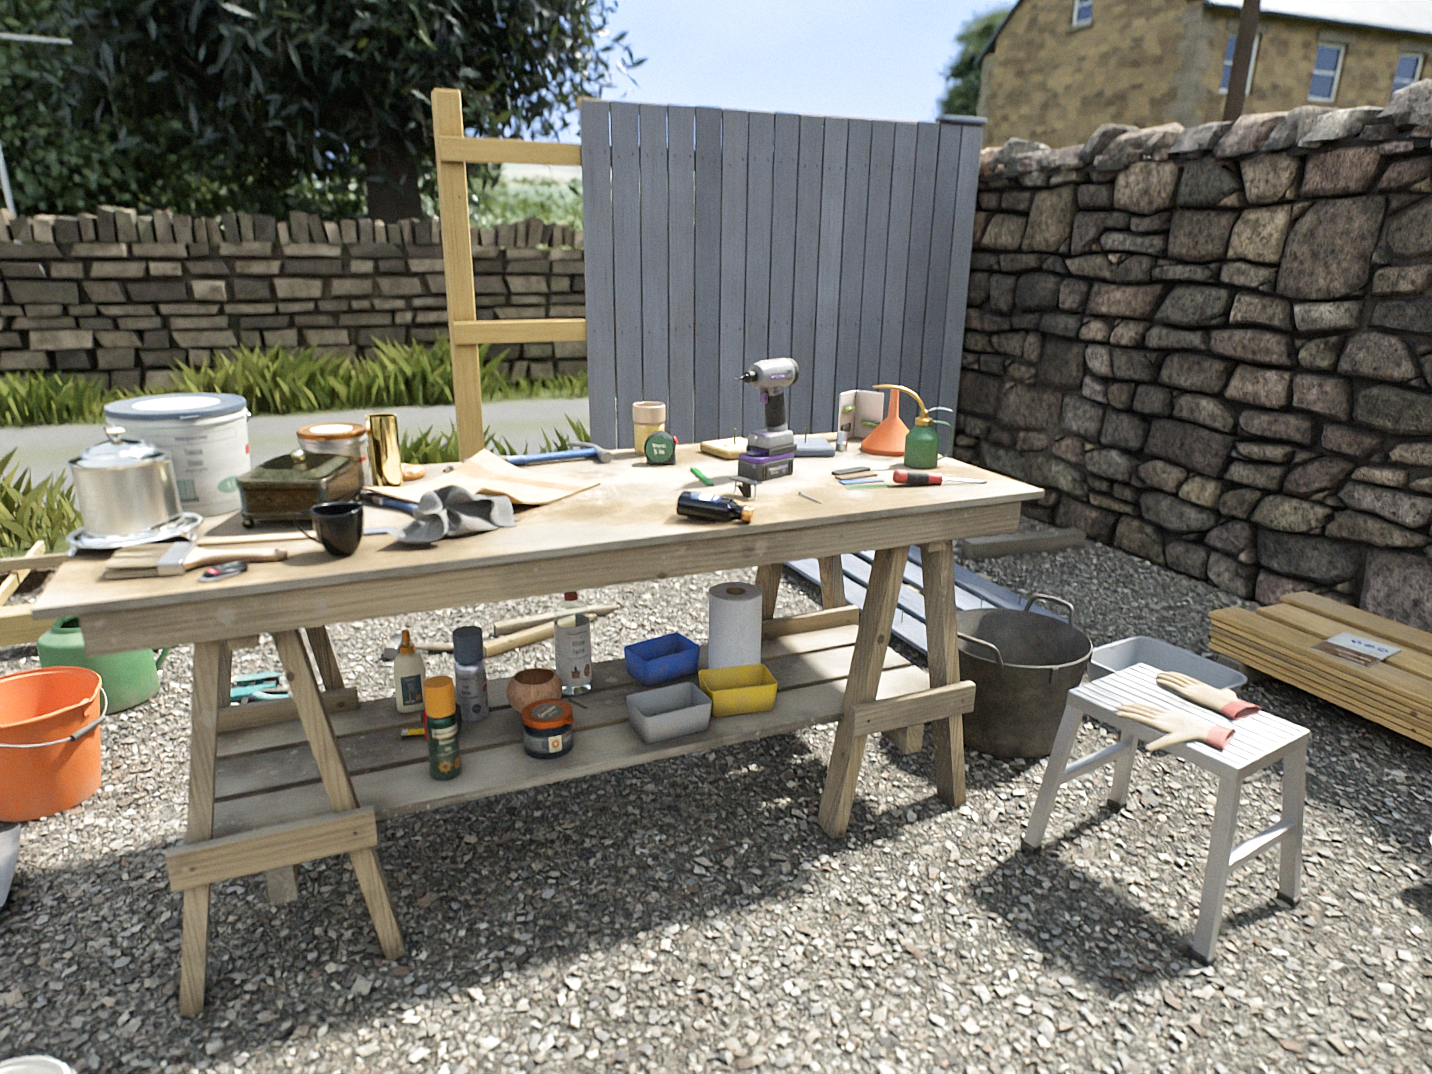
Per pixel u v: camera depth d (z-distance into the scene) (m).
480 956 1.766
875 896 1.943
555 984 1.703
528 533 1.651
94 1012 1.639
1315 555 3.356
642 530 1.675
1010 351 4.665
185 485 1.684
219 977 1.717
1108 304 4.042
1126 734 2.161
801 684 2.224
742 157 4.165
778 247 4.356
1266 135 3.370
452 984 1.705
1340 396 3.191
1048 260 4.342
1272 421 3.409
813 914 1.890
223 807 1.721
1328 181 3.149
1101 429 4.214
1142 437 3.977
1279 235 3.326
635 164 3.988
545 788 2.303
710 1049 1.575
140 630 1.370
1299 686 2.704
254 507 1.634
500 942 1.804
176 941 1.793
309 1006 1.656
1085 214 4.132
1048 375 4.438
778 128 4.192
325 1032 1.596
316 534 1.501
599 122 3.882
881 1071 1.524
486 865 2.022
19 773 2.103
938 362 4.896
